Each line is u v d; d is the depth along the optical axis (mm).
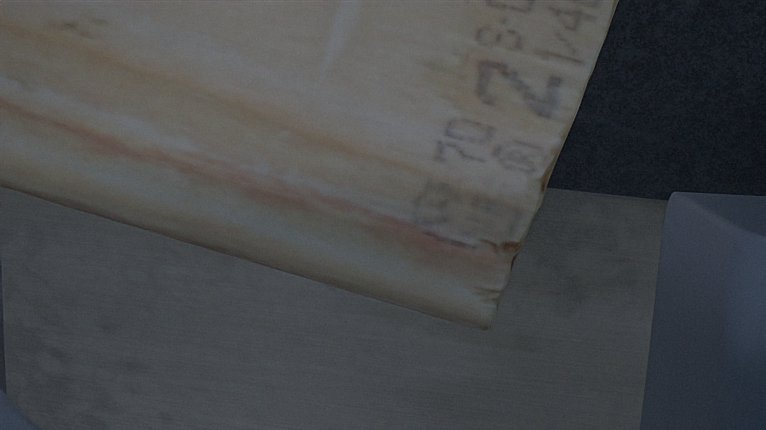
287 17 159
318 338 326
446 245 173
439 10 155
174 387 346
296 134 168
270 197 174
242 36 162
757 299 98
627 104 270
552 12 153
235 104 167
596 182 282
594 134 275
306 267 179
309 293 319
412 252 174
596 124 274
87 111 171
